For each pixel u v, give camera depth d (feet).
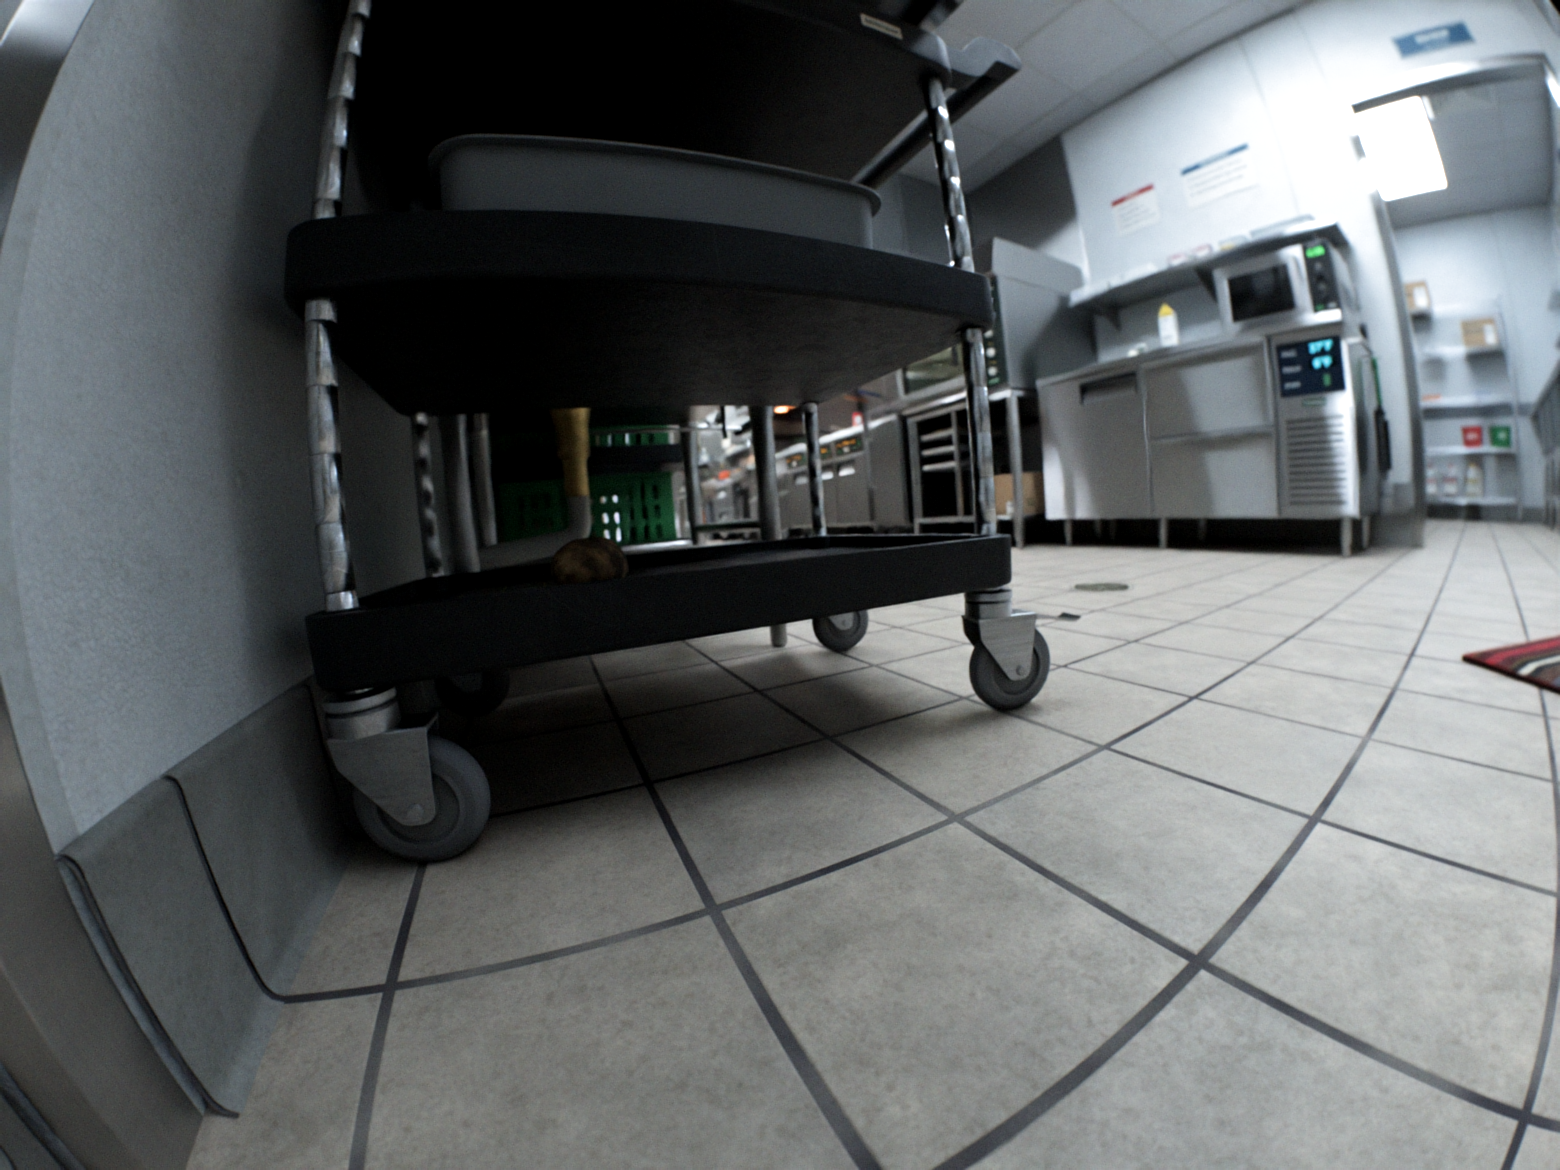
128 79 0.385
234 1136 0.415
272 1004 0.694
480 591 2.080
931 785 1.516
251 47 0.735
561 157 1.315
